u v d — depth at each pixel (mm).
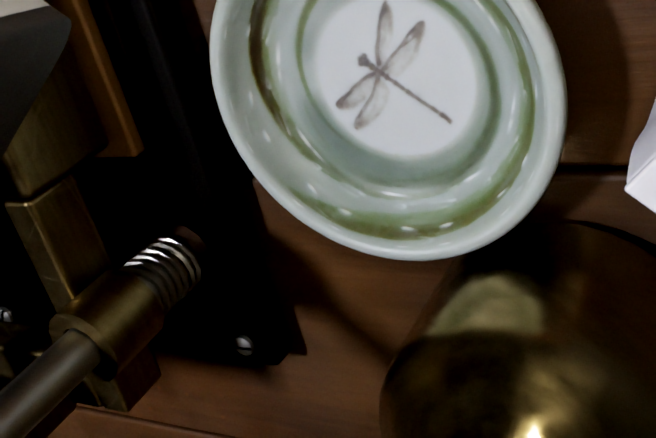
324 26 211
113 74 241
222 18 207
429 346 191
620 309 187
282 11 212
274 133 230
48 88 226
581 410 169
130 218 281
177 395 352
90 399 264
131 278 236
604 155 204
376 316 271
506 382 175
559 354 174
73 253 238
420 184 222
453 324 190
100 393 259
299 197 231
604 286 192
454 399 179
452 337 187
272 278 285
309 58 219
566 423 169
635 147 146
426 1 195
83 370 221
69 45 233
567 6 189
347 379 294
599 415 169
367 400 295
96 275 246
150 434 381
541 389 172
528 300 188
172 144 251
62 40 68
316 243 266
